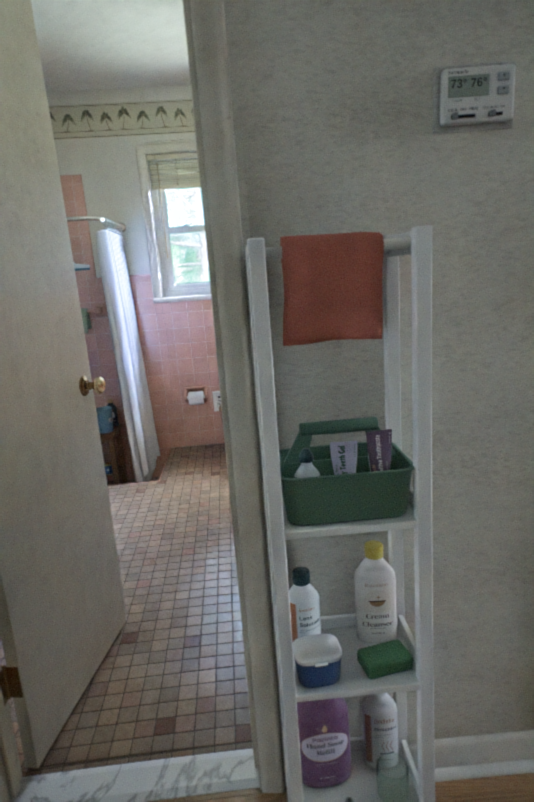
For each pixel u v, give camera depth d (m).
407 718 1.310
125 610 2.083
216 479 3.357
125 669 1.768
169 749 1.460
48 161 1.587
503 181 1.040
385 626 1.123
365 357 1.102
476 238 1.061
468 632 1.265
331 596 1.223
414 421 0.912
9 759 1.336
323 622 1.183
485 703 1.313
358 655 1.072
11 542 1.336
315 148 1.006
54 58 3.016
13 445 1.358
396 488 0.935
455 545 1.212
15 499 1.358
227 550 2.477
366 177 1.023
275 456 0.898
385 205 1.037
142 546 2.575
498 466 1.175
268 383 0.869
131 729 1.534
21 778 1.412
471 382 1.128
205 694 1.637
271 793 1.319
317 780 1.172
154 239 3.725
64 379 1.618
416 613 1.000
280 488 0.912
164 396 3.976
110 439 3.722
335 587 1.219
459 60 0.988
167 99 3.551
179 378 3.952
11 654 1.347
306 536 0.939
